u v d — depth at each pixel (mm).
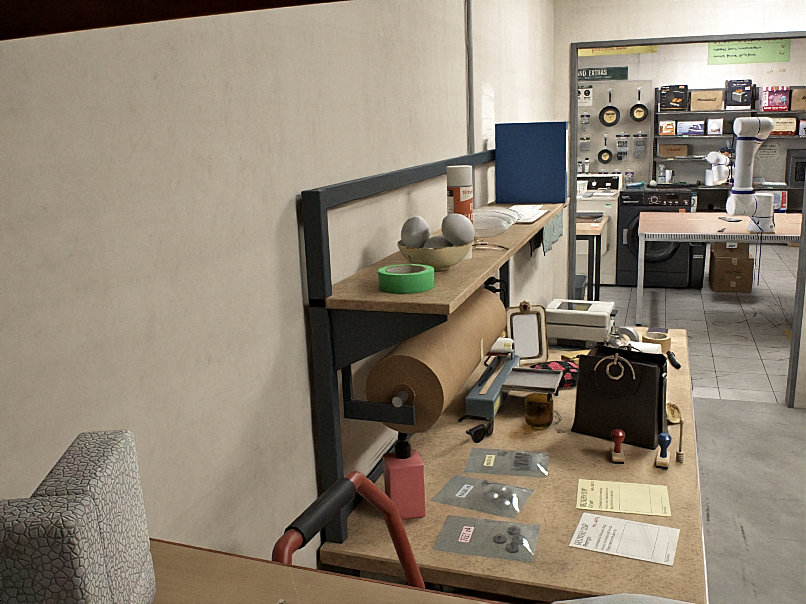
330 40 1467
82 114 848
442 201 2261
